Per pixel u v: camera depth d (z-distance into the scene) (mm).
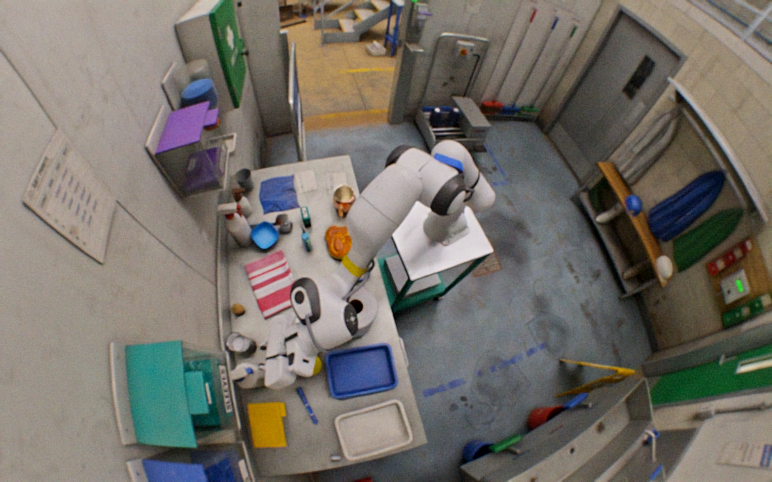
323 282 617
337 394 823
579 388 1465
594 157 2475
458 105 2497
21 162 127
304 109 2745
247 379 680
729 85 639
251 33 1529
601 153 2364
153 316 464
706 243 1226
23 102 108
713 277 1170
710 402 535
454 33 1929
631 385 960
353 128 2661
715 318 1122
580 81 2290
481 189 821
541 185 2632
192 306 663
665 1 809
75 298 240
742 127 655
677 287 1604
